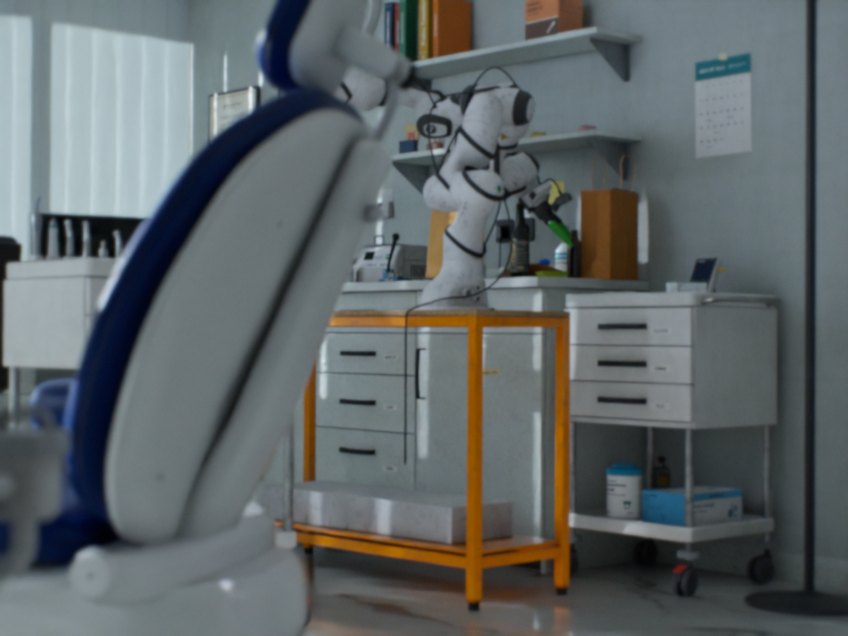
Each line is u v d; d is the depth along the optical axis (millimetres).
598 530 4505
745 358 4419
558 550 4234
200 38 6894
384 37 5653
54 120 6510
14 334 3629
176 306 1745
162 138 6857
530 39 5142
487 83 5515
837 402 4422
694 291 4412
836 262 4430
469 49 5555
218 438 1958
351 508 4443
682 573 4236
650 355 4363
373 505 4377
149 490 1842
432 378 4994
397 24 5610
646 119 4964
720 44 4748
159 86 6850
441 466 4957
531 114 4426
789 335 4547
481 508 4019
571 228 5202
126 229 6279
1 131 6350
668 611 4018
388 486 5151
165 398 1800
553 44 5035
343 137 1934
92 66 6644
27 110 6430
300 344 1968
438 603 4116
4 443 1350
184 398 1837
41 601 1854
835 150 4438
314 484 4763
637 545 4816
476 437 4007
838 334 4423
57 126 6518
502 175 4731
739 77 4690
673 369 4300
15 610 1865
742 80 4681
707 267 4568
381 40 5957
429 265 5067
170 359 1775
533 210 4858
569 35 4917
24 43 6425
